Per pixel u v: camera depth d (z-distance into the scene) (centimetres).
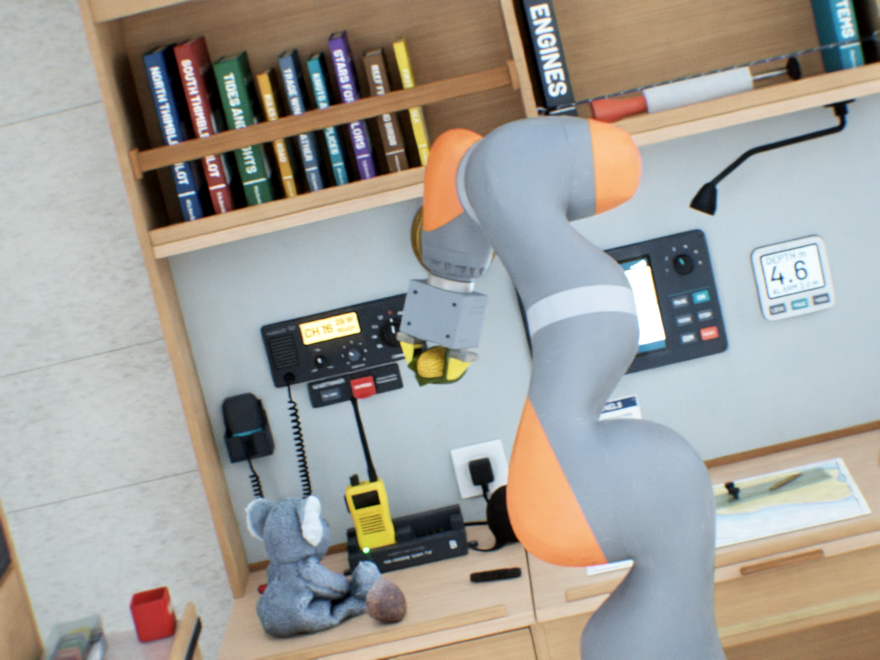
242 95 327.3
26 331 354.5
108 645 295.2
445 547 331.0
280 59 327.7
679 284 337.8
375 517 333.0
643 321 339.0
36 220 350.6
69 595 364.1
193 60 323.2
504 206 262.3
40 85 345.9
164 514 361.0
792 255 337.1
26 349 355.1
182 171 326.8
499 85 322.3
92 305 353.5
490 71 321.9
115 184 349.3
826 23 329.8
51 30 344.0
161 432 358.1
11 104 346.5
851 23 322.7
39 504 360.7
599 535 250.8
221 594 364.0
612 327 257.7
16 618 290.8
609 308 258.2
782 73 335.2
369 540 333.7
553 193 263.2
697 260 337.0
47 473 359.6
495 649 302.6
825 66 340.7
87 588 363.8
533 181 262.5
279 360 340.3
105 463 359.2
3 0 343.0
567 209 266.2
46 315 353.9
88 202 349.9
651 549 252.0
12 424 357.8
